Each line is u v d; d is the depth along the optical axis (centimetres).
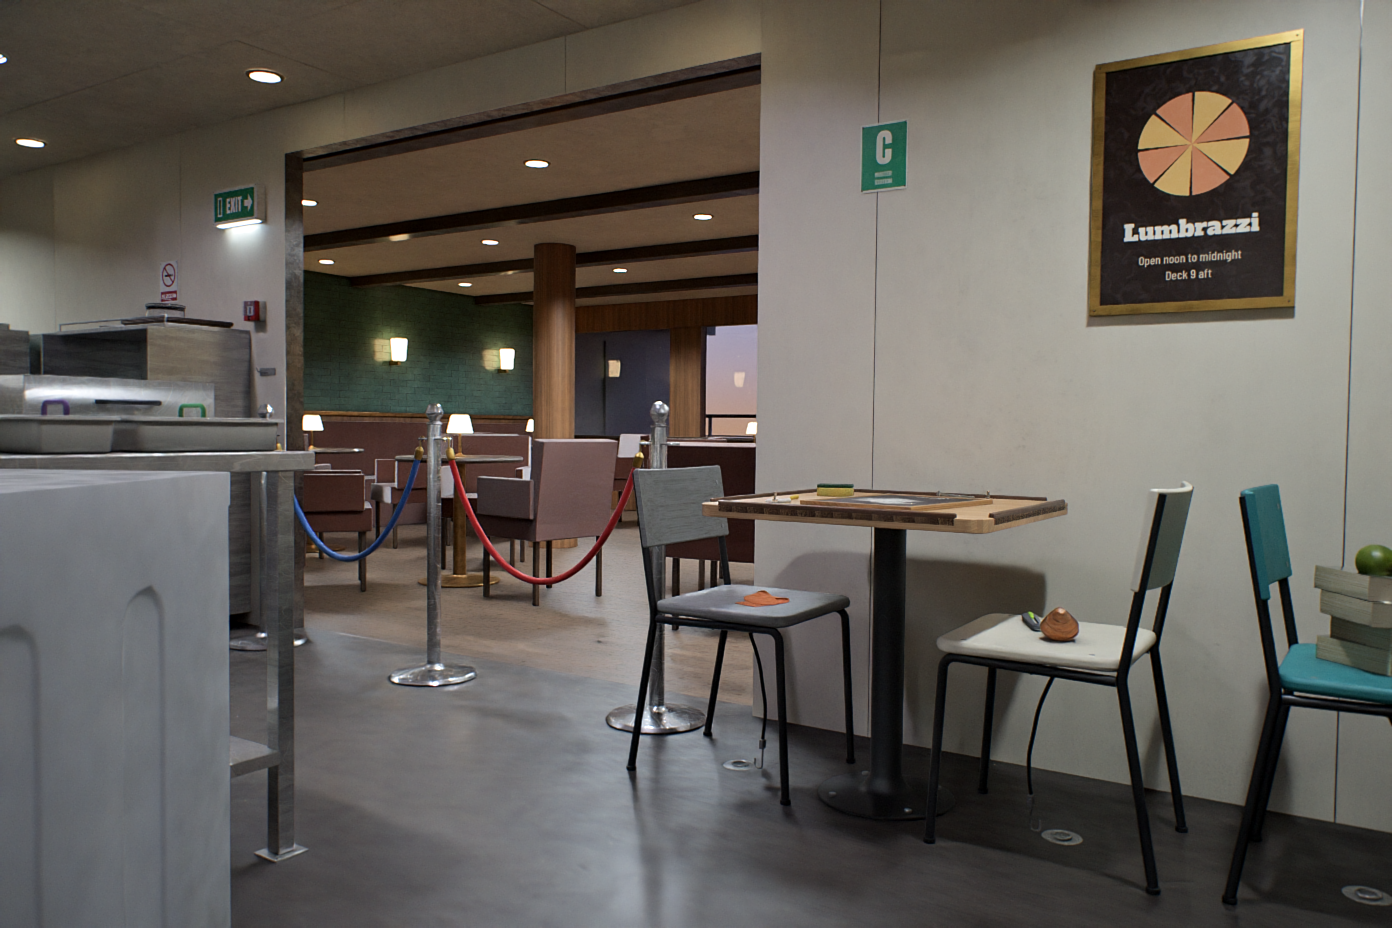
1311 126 250.4
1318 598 251.9
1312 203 250.7
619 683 379.5
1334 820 251.5
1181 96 264.0
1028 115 286.5
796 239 326.0
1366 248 245.0
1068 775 283.3
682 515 299.0
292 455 219.9
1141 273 270.1
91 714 70.4
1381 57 242.5
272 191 467.7
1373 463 245.2
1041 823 248.3
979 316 295.2
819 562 324.3
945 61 298.8
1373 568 204.6
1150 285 269.0
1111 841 237.8
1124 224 272.1
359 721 327.1
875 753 262.7
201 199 497.2
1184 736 268.8
